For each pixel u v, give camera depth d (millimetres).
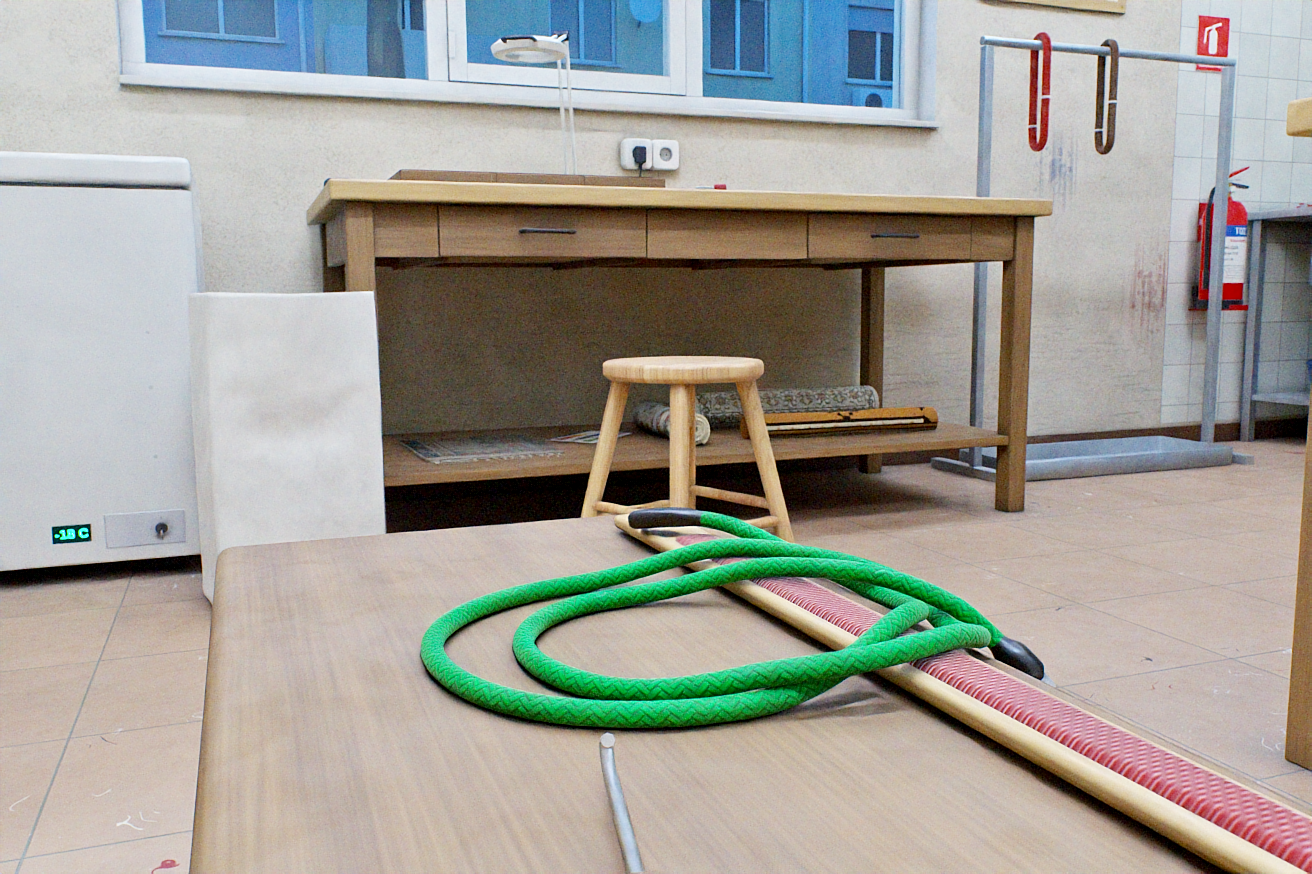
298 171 2883
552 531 584
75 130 2690
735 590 443
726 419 3030
